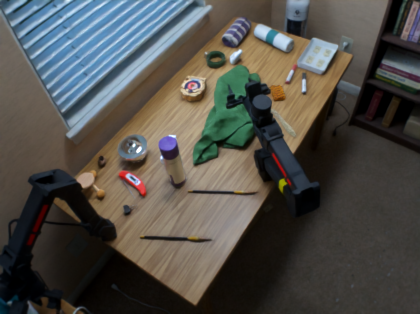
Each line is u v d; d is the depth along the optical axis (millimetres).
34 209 877
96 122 1428
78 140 1382
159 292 1859
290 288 1815
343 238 1948
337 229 1982
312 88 1604
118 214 1305
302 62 1709
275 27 2568
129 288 1883
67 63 1245
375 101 2165
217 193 1324
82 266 1798
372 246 1903
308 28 2405
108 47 1355
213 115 1519
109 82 1471
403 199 2051
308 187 1016
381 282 1782
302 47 1783
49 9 1077
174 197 1329
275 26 2561
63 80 1257
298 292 1799
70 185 921
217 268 1157
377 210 2026
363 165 2216
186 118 1557
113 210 1317
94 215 1095
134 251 1215
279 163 1086
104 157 1443
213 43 1856
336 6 2156
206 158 1406
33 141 1205
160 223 1270
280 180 1143
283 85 1630
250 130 1421
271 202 2121
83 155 1463
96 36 1268
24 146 1180
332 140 2352
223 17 1953
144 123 1560
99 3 1232
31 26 1033
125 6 1359
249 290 1828
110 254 1972
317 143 2242
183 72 1738
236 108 1495
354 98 2560
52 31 1149
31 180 890
